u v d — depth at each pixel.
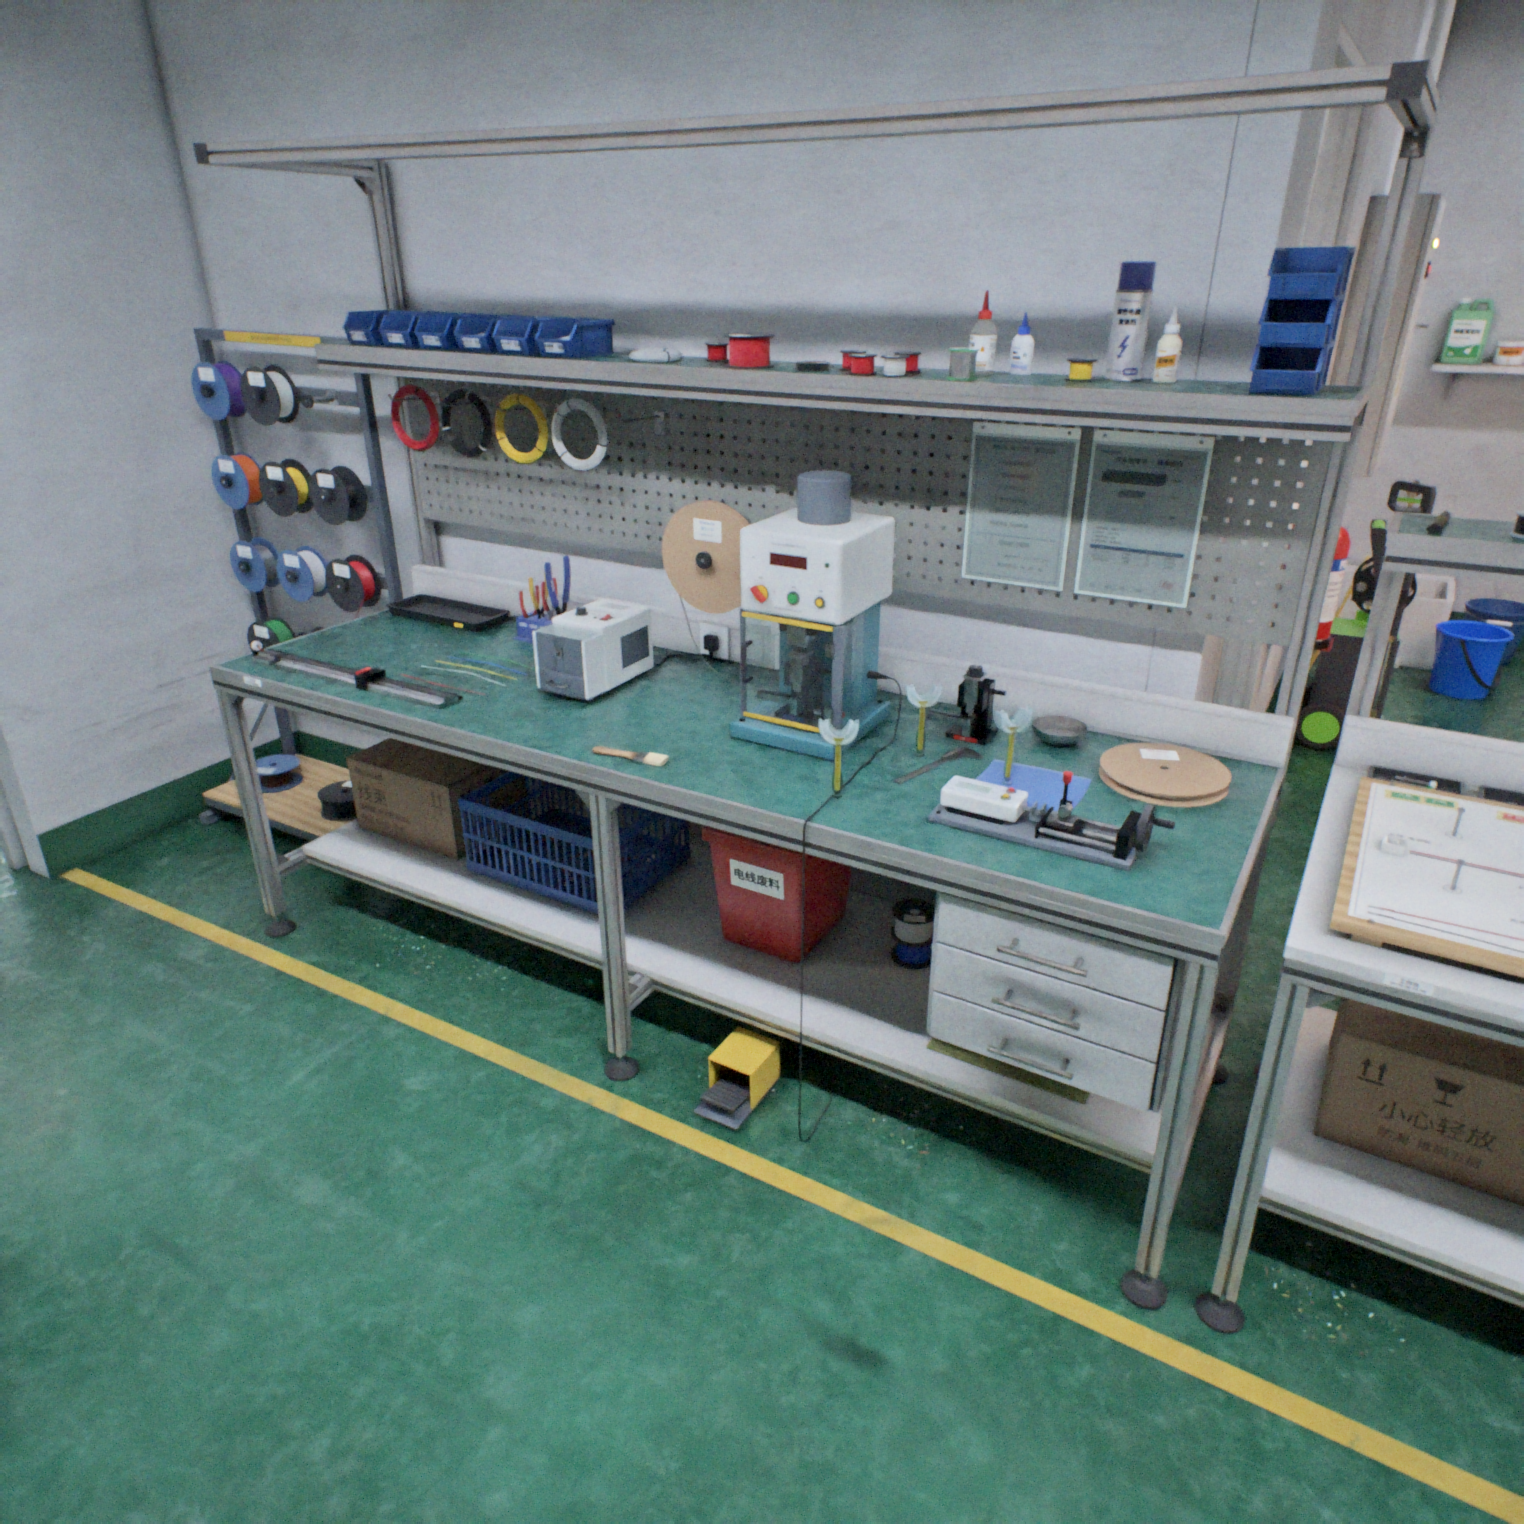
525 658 2.803
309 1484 1.707
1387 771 2.152
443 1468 1.726
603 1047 2.615
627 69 2.453
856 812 2.028
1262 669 3.655
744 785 2.132
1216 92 1.503
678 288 2.582
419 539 3.229
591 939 2.640
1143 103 1.558
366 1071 2.544
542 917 2.728
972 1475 1.714
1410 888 1.721
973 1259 2.070
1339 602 5.048
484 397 2.914
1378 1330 1.948
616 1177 2.251
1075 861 1.865
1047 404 1.968
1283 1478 1.717
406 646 2.887
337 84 2.859
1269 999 2.791
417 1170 2.271
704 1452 1.744
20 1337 1.942
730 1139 2.346
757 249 2.451
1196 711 2.243
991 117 1.648
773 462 2.557
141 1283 2.035
